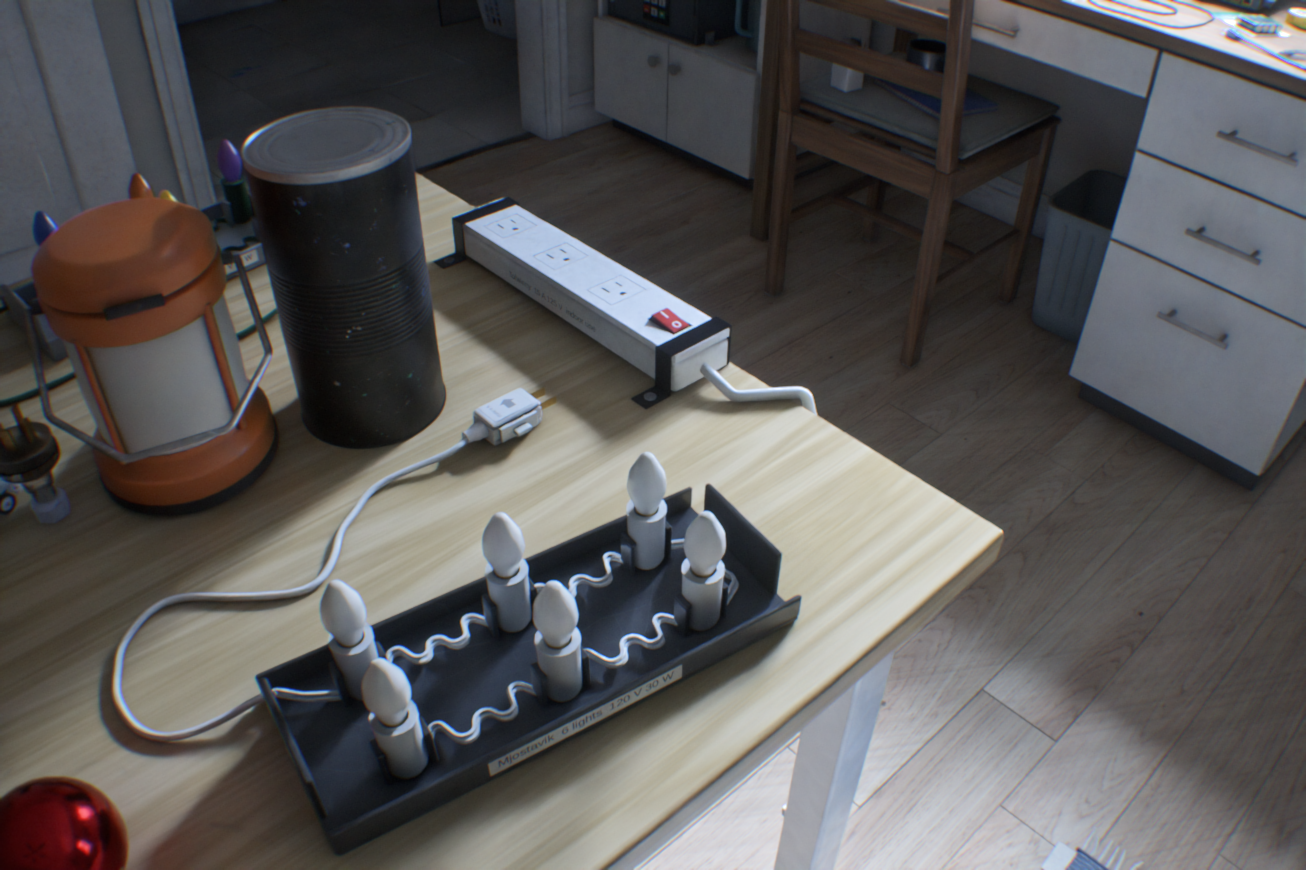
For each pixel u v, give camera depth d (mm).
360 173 553
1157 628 1513
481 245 834
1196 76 1474
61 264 514
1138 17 1519
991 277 2329
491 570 523
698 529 505
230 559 583
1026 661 1461
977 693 1417
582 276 779
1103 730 1365
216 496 610
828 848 851
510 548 502
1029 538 1663
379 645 503
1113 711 1391
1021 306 2235
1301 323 1514
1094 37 1569
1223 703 1400
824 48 1804
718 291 2234
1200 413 1718
